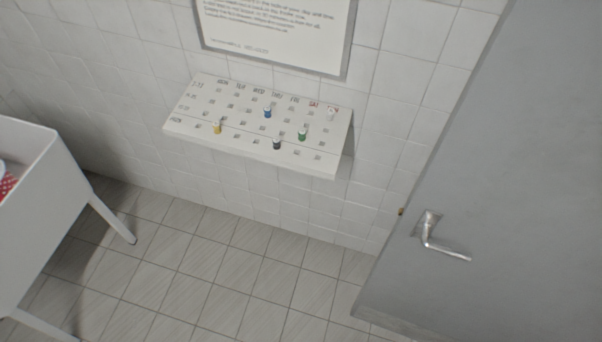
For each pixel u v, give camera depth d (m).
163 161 1.793
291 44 1.010
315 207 1.715
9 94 1.651
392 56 0.961
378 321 1.685
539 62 0.510
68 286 1.801
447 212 0.856
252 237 1.977
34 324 1.366
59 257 1.877
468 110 0.614
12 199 1.113
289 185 1.627
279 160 1.034
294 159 1.035
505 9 0.499
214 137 1.066
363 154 1.311
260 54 1.070
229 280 1.848
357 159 1.344
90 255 1.889
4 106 1.641
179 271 1.863
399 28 0.893
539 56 0.503
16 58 1.463
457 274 1.075
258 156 1.049
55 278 1.819
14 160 1.512
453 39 0.874
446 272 1.089
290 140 1.070
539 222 0.771
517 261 0.914
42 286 1.798
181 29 1.096
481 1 0.788
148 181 2.031
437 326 1.473
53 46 1.334
